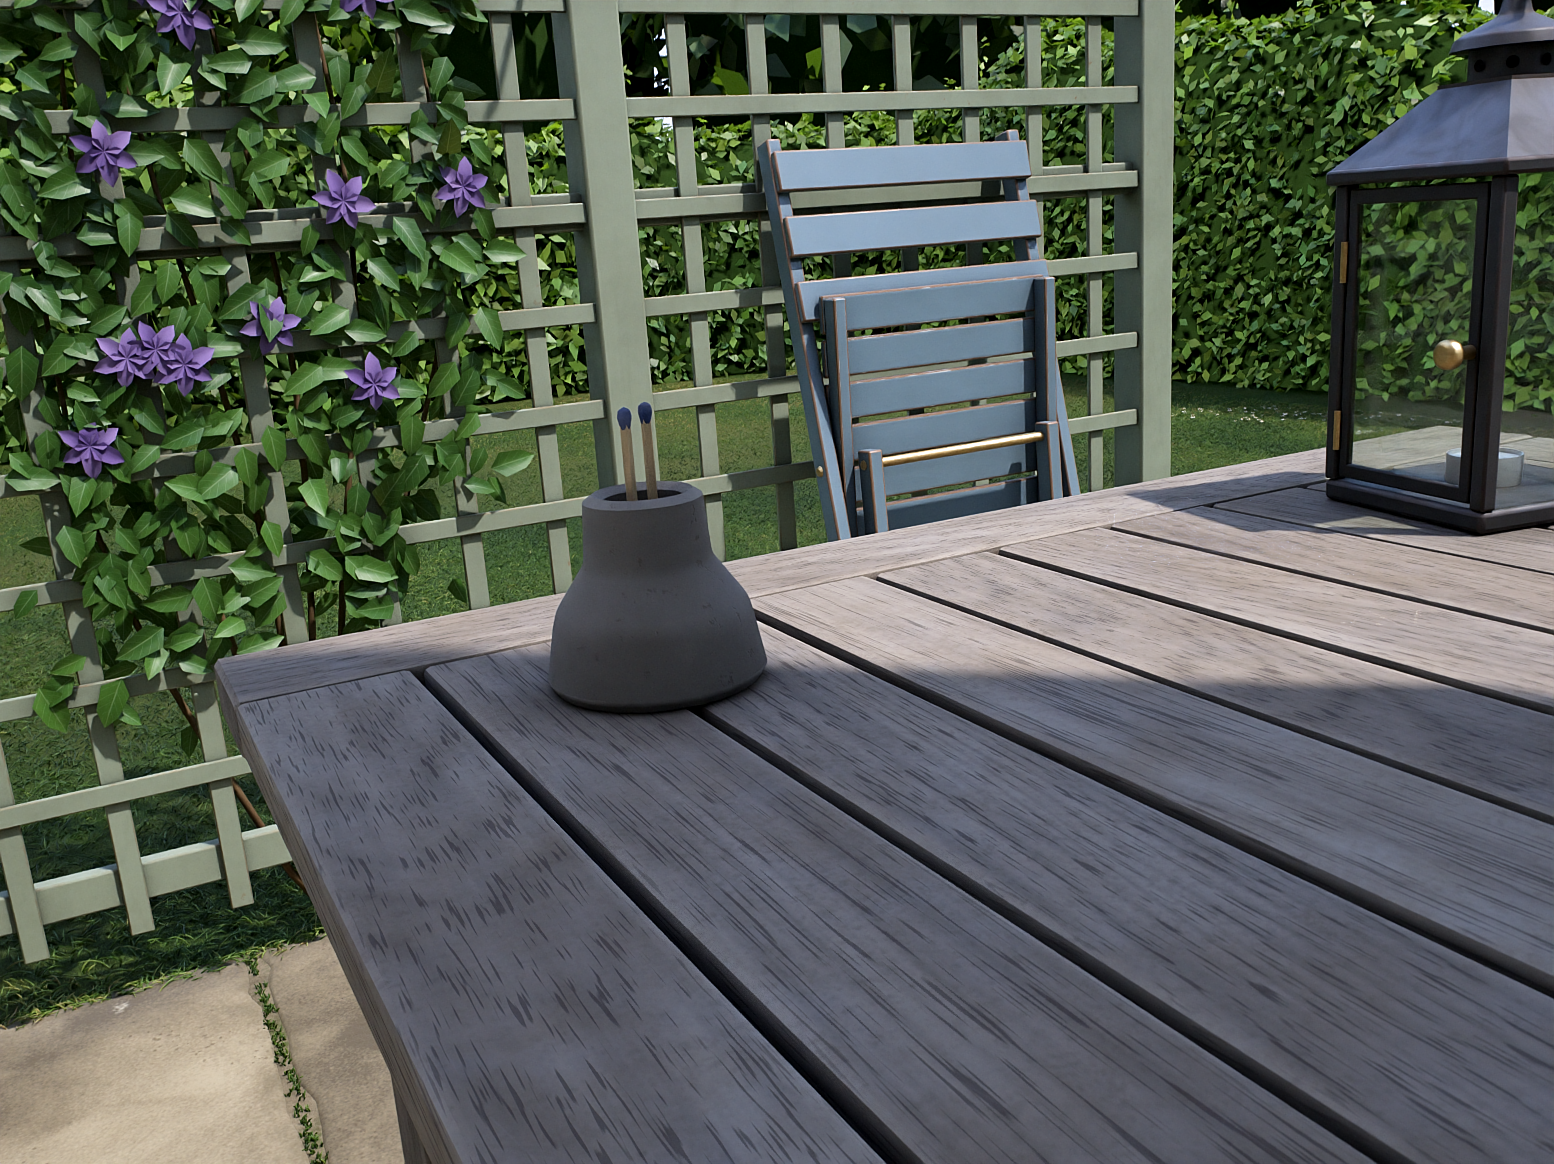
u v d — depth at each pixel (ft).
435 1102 0.966
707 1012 1.049
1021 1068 0.958
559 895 1.251
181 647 5.437
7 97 4.832
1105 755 1.480
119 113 4.985
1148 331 7.537
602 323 6.043
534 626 2.119
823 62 6.356
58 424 5.108
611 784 1.498
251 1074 5.223
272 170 5.264
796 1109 0.927
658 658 1.692
